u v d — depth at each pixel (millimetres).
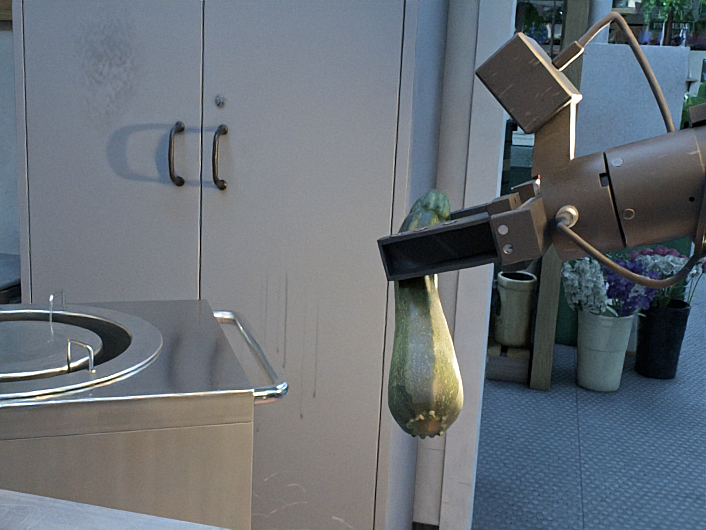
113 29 1684
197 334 1276
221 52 1641
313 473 1768
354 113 1603
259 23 1613
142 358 1140
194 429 1050
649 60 3831
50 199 1790
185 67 1664
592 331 3477
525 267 438
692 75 15910
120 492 1039
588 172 461
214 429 1058
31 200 1801
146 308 1403
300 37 1599
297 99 1623
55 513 673
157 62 1675
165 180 1720
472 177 1986
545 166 477
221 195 1697
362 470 1740
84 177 1761
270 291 1712
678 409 3367
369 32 1567
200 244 1734
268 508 1808
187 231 1730
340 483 1757
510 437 3011
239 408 1062
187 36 1651
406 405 422
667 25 11323
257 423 1776
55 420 997
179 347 1211
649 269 3547
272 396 1100
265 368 1191
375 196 1624
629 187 448
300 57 1606
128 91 1702
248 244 1704
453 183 2007
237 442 1071
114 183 1748
